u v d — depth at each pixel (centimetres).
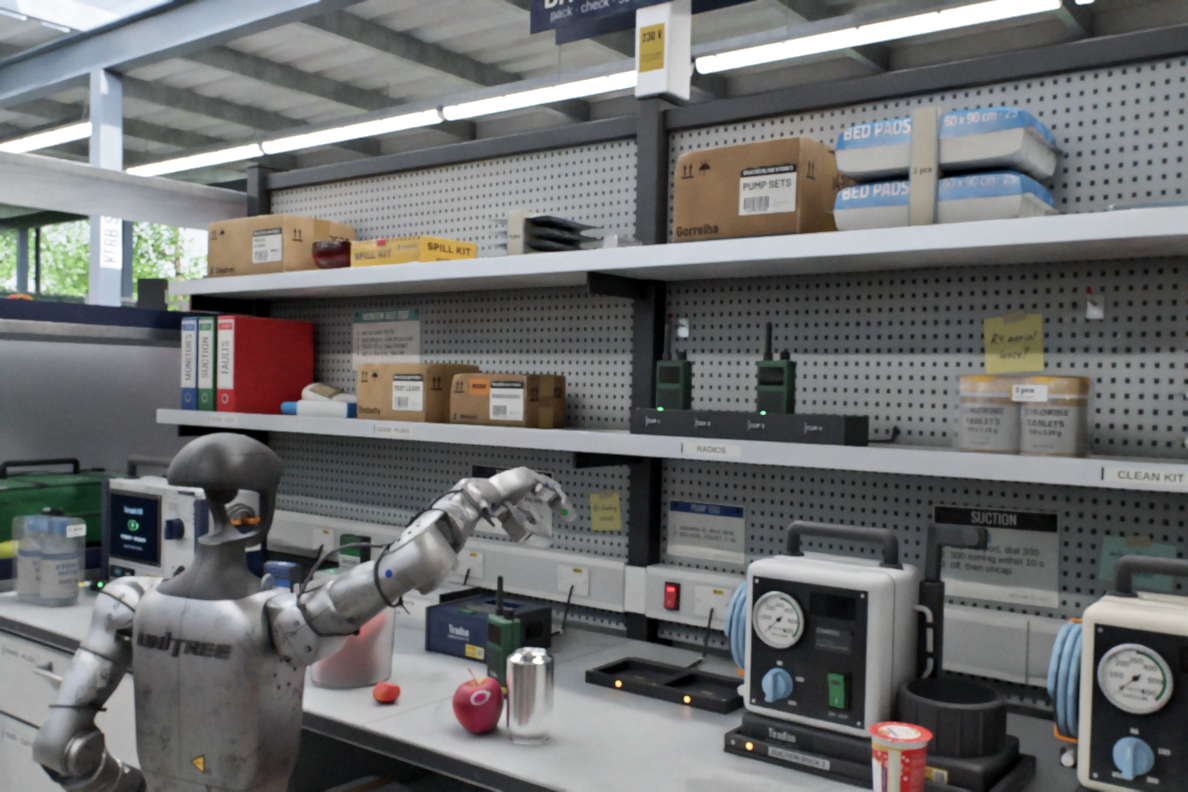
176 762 132.8
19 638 225.2
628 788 132.7
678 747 148.1
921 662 145.6
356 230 265.2
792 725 142.6
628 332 216.0
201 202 287.5
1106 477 135.7
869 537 144.9
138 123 853.2
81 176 253.3
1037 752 149.2
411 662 189.9
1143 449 159.8
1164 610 118.8
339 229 256.9
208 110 777.4
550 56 665.4
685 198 180.4
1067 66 163.6
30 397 314.9
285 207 282.0
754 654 145.3
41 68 628.6
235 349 250.8
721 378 203.2
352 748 221.5
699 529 206.2
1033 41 588.5
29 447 315.2
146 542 236.5
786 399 174.4
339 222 269.0
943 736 131.6
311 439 276.7
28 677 223.0
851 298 187.3
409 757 149.0
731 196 174.7
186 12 538.6
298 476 280.0
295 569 208.5
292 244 245.8
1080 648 123.9
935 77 175.8
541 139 226.4
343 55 672.1
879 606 135.5
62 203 294.1
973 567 174.8
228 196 284.6
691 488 207.5
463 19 604.6
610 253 185.7
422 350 251.7
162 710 133.0
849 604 137.0
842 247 160.0
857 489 187.0
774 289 196.2
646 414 185.2
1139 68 159.5
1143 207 140.1
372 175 260.3
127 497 241.0
